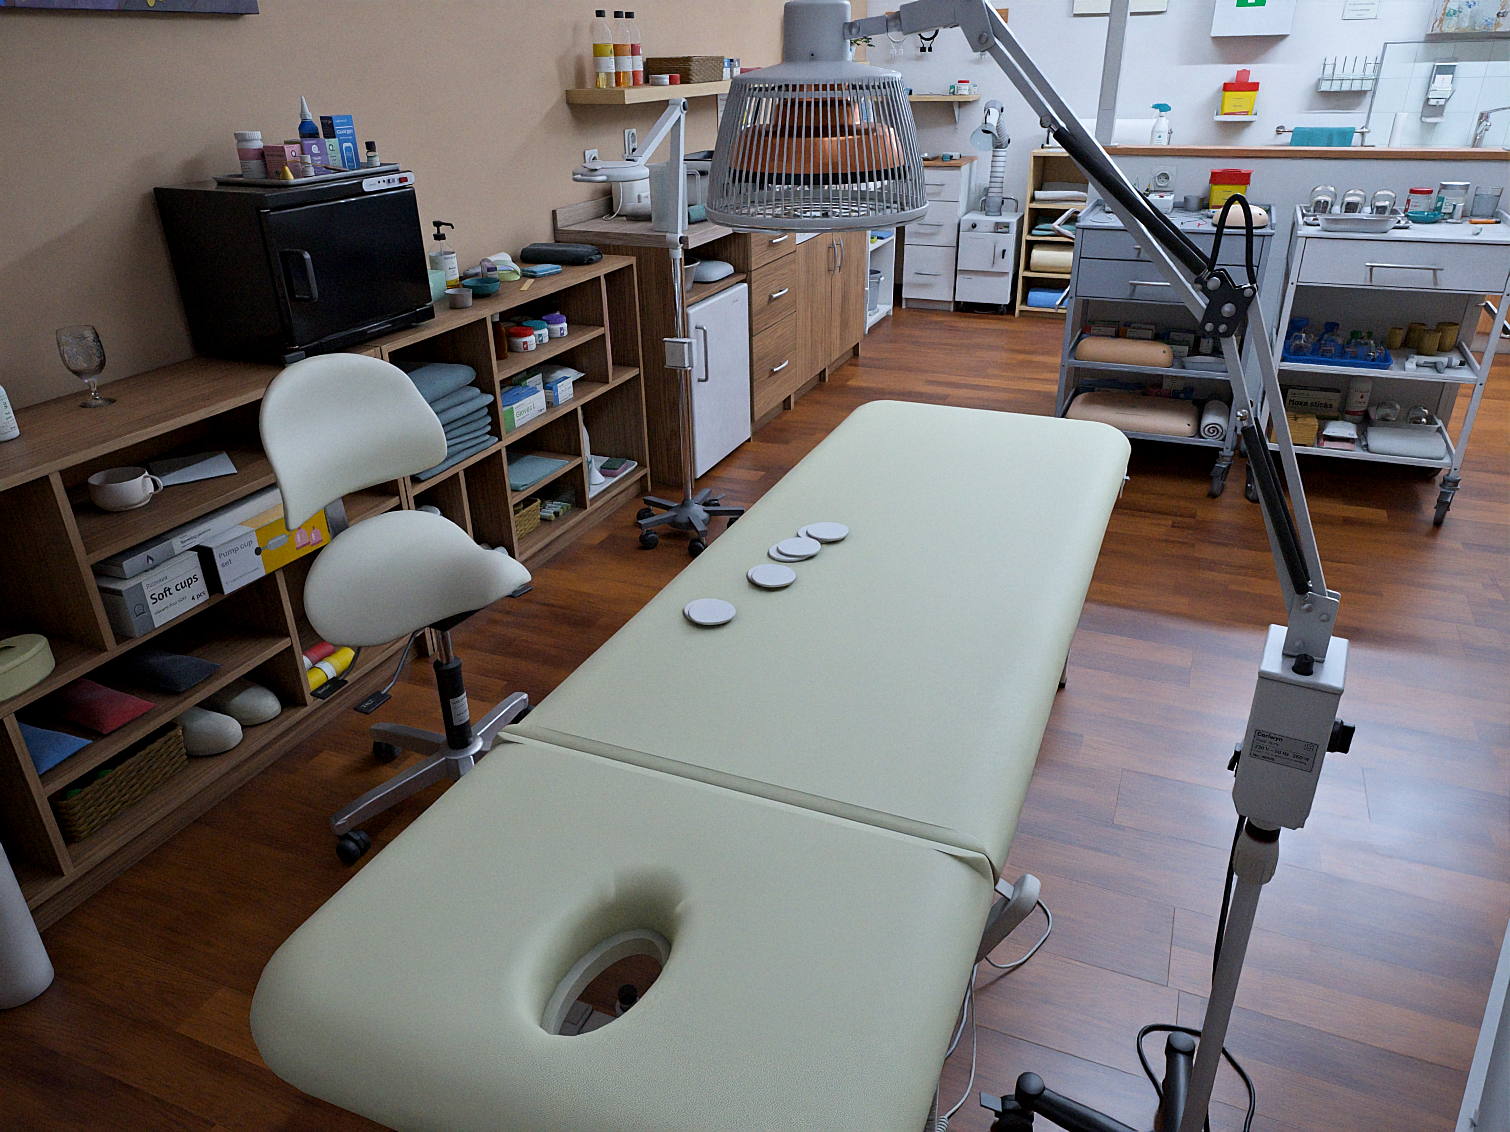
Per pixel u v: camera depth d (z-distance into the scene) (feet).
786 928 3.267
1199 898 6.341
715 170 3.410
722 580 5.387
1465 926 6.128
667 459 12.235
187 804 7.049
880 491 6.422
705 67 12.806
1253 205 11.919
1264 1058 5.355
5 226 6.412
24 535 6.071
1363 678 8.472
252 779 7.506
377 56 8.879
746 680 4.538
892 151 3.261
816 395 15.453
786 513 6.143
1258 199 12.008
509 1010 3.014
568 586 10.103
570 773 3.977
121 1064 5.429
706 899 3.382
